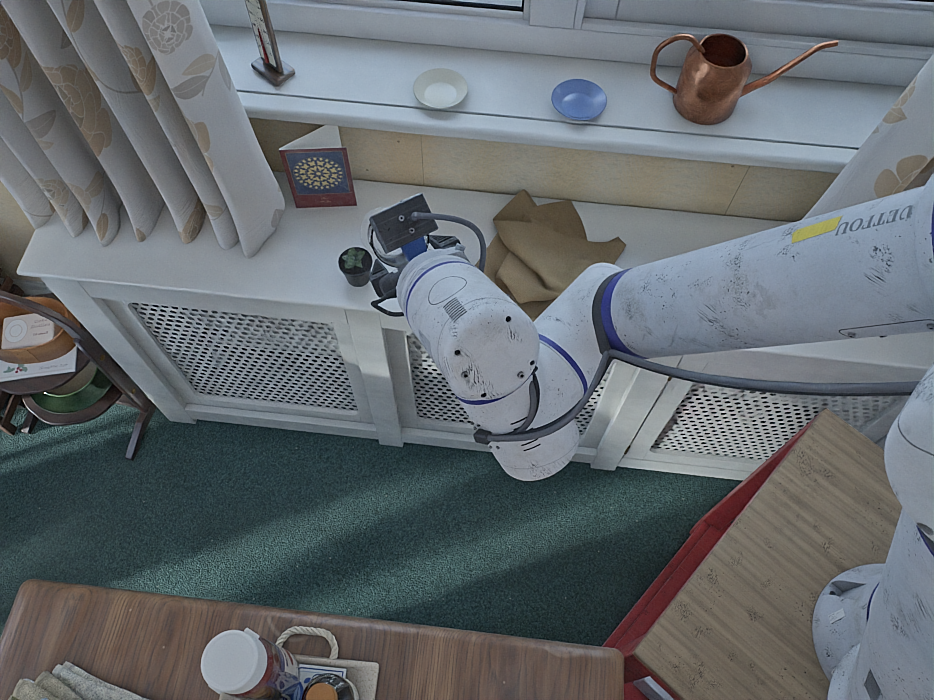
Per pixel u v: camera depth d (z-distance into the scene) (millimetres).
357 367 1519
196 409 1800
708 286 650
